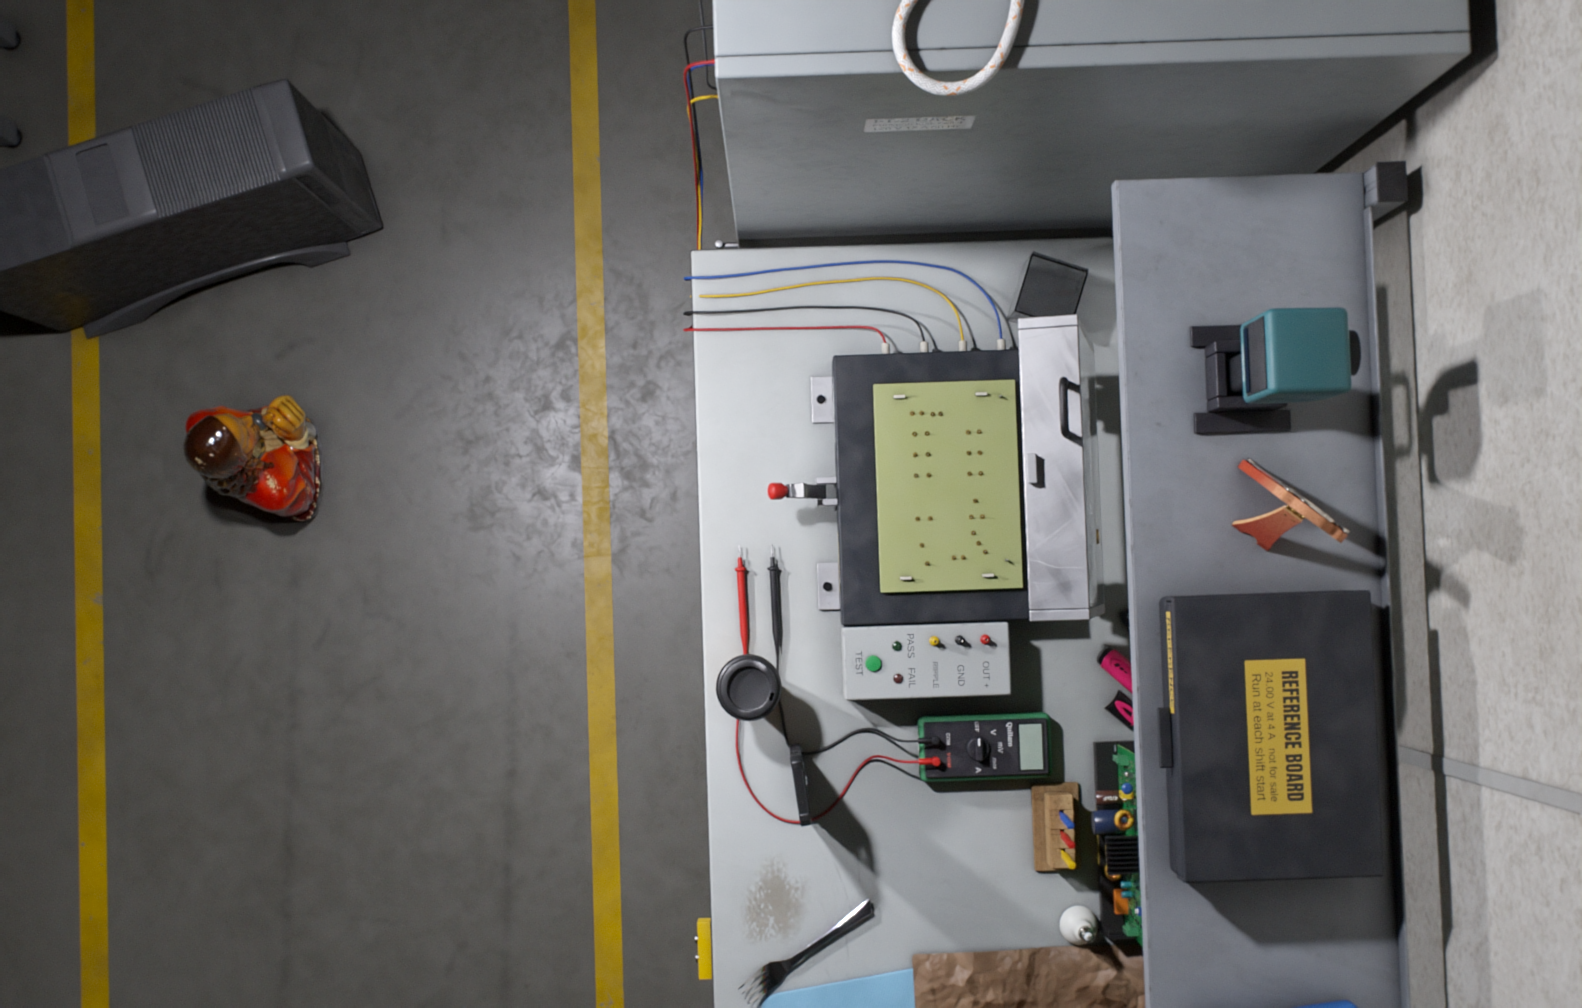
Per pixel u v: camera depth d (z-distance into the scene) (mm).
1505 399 1592
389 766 3129
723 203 3175
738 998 2222
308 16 3190
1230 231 1803
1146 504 1790
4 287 2778
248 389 3159
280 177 2688
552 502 3151
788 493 2172
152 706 3134
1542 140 1498
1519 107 1542
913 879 2229
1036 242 2266
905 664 2169
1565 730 1491
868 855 2230
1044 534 1880
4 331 3164
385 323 3165
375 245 3171
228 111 2695
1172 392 1795
